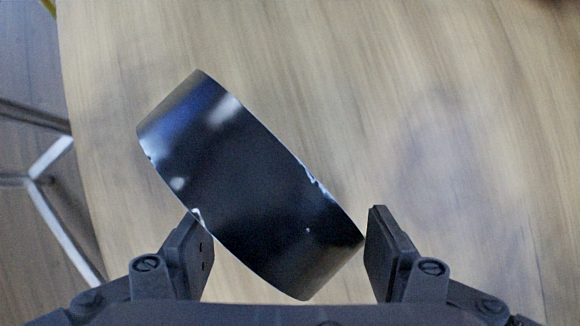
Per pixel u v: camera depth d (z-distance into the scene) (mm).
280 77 249
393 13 260
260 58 249
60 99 1081
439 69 260
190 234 113
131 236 233
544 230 258
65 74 237
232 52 248
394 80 256
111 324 62
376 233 125
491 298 85
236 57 248
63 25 239
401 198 250
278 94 248
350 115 251
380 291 116
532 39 271
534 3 275
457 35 264
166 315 66
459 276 249
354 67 254
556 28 275
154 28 245
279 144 113
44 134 1068
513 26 270
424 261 102
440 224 251
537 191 260
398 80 256
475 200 255
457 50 263
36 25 1090
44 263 1035
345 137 250
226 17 250
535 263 256
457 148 256
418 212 250
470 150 257
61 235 919
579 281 258
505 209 256
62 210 1055
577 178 265
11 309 1006
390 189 250
